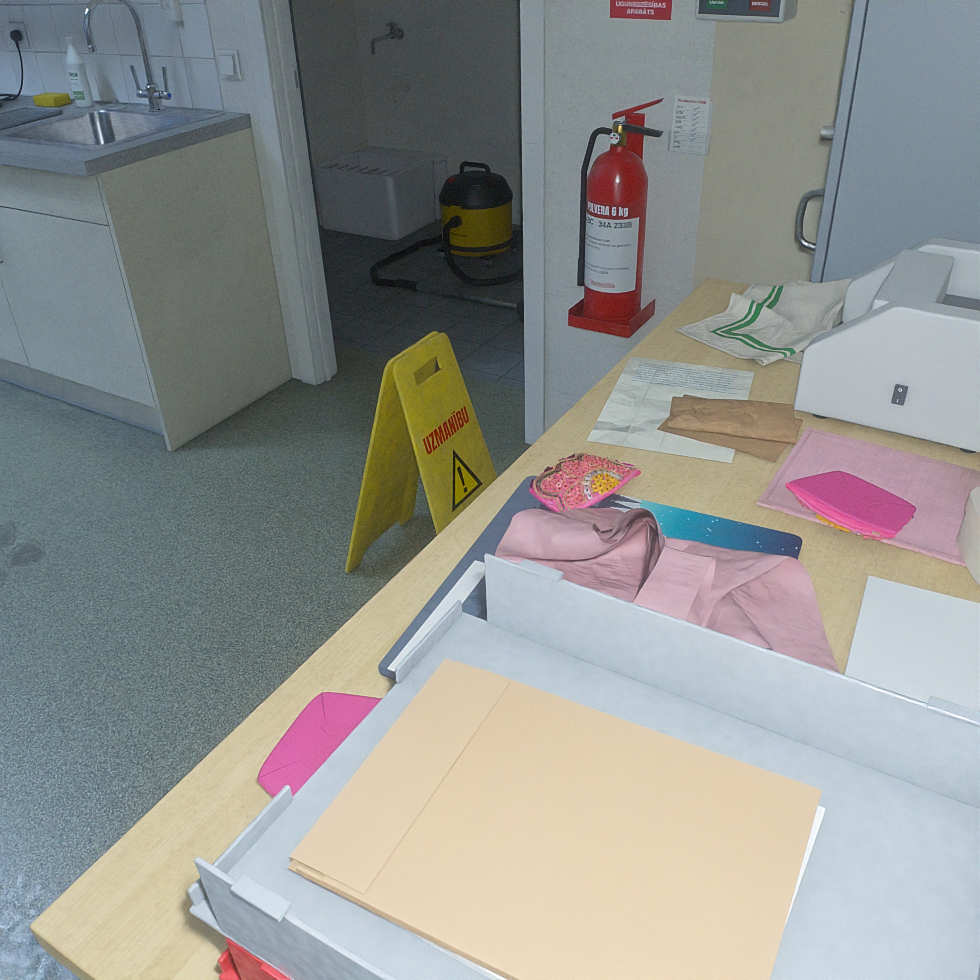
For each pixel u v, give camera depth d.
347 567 2.268
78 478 2.711
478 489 2.164
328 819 0.461
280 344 3.127
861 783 0.484
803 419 1.080
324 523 2.477
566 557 0.792
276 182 2.792
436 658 0.576
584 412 1.110
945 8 1.189
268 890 0.376
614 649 0.550
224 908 0.404
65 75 3.053
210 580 2.284
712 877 0.428
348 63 4.552
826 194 1.396
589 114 2.177
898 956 0.403
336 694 0.701
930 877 0.436
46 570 2.337
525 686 0.536
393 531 2.436
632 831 0.451
